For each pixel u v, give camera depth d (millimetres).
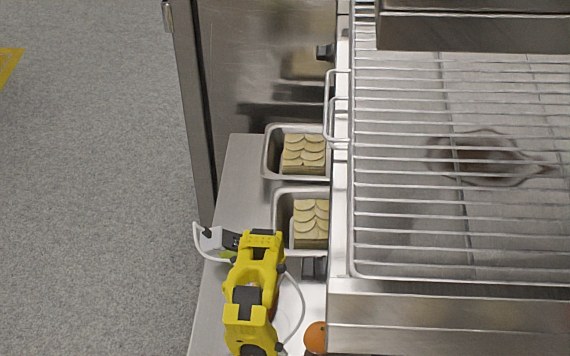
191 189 2656
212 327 1128
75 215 2570
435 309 679
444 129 915
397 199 768
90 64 3260
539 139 897
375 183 787
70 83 3156
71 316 2251
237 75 1440
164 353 2147
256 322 831
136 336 2192
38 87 3139
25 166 2766
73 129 2924
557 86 977
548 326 685
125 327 2217
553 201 819
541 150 823
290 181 1357
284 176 1317
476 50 490
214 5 1337
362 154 883
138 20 3529
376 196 830
